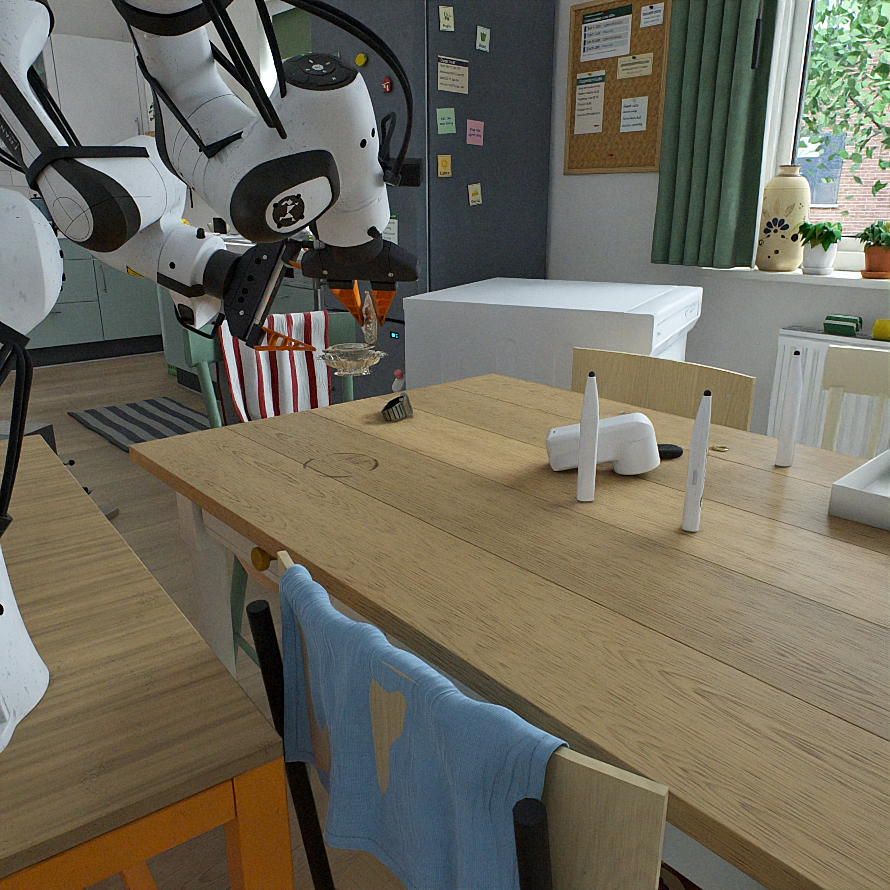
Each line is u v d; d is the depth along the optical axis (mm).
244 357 1660
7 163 954
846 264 2381
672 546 859
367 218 797
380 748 560
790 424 1088
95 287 5460
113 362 5589
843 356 1343
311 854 736
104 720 585
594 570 804
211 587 1232
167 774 530
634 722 571
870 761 531
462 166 2646
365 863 818
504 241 2854
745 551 846
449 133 2578
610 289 2160
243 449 1196
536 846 420
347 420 1350
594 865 450
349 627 569
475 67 2585
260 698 1823
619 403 1456
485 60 2605
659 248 2503
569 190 2912
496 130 2707
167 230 982
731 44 2176
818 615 716
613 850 439
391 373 2848
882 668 635
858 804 493
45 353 5408
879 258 2130
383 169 821
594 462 969
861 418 2149
